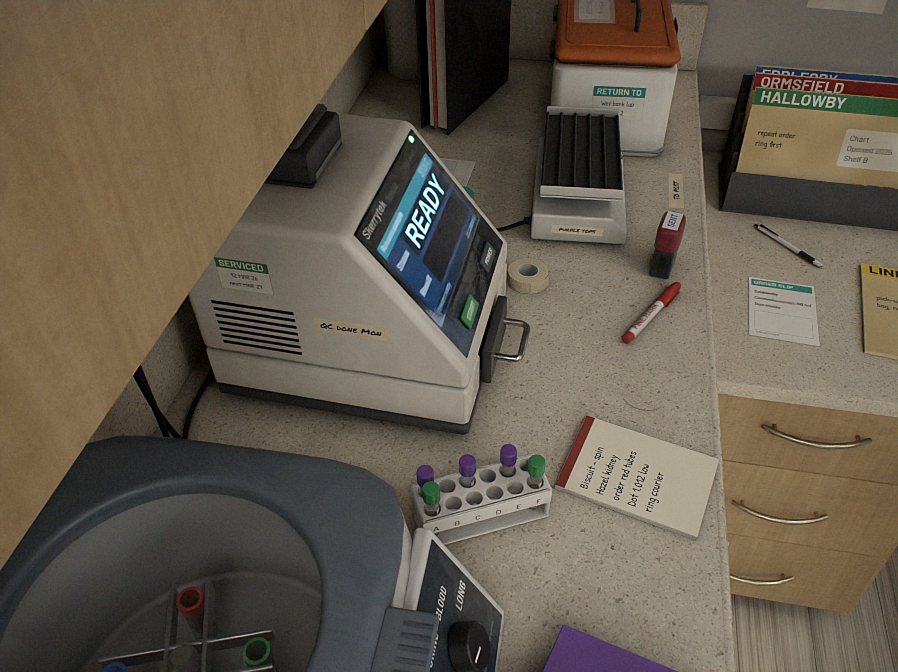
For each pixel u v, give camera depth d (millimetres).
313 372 840
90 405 234
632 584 734
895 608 1668
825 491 1356
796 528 1442
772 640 1622
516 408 896
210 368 940
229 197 307
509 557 757
